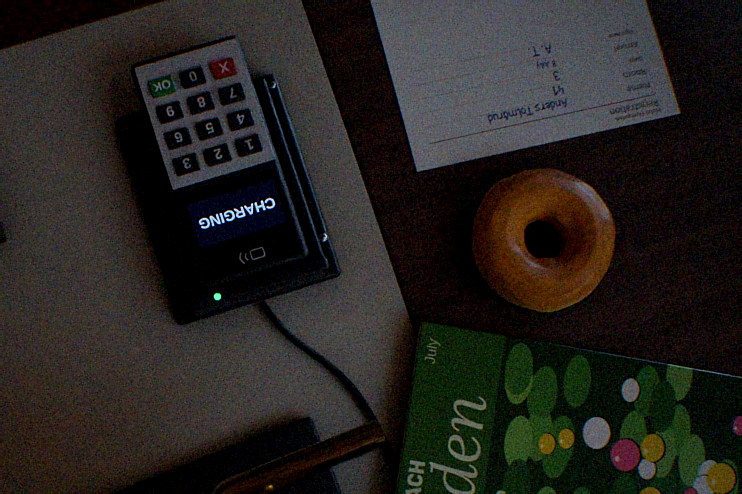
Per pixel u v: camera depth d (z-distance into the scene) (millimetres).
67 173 610
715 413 594
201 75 574
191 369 600
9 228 606
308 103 616
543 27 622
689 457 590
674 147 617
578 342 605
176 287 594
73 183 609
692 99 620
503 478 583
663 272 610
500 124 616
